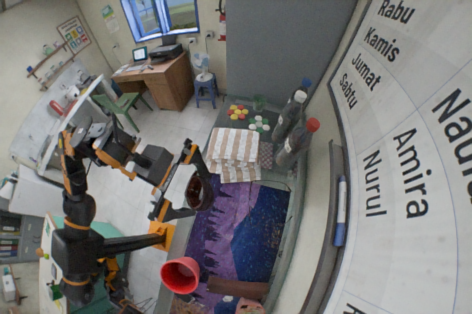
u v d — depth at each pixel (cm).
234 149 46.4
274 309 24.8
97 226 87.4
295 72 45.7
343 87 26.7
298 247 33.9
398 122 10.0
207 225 38.8
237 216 40.3
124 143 15.8
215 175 45.7
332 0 14.7
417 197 5.6
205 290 29.0
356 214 16.5
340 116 28.3
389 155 11.8
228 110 56.4
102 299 41.5
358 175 18.9
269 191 43.7
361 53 16.6
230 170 44.5
